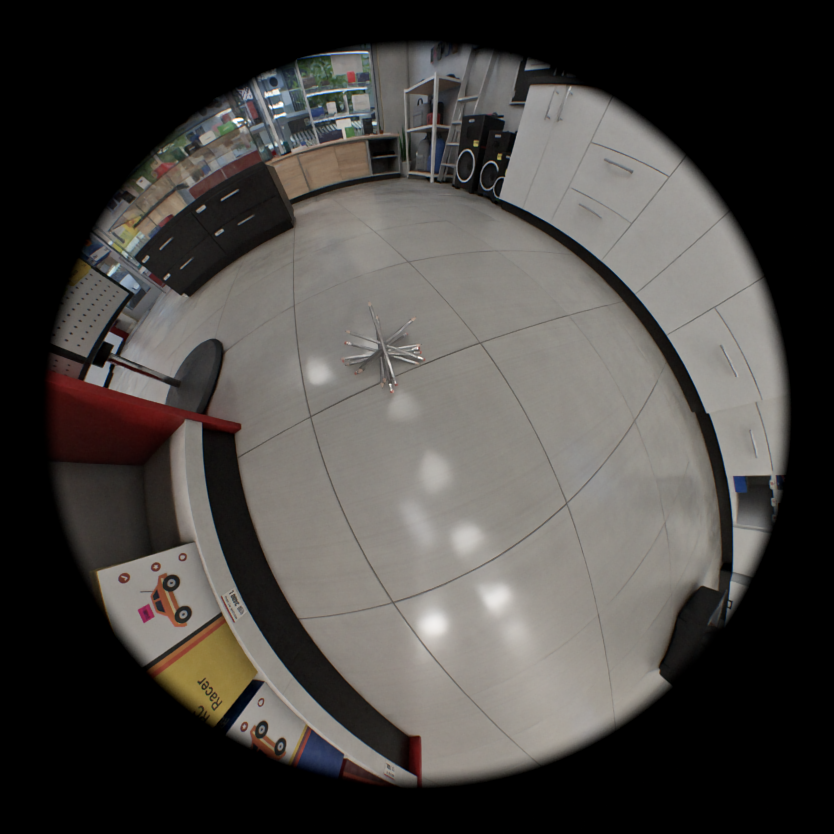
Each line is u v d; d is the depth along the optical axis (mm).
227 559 159
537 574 230
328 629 195
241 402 335
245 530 230
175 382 287
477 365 353
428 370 349
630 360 377
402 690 138
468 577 239
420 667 167
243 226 493
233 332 412
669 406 328
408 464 300
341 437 313
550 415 322
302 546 251
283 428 317
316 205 918
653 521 224
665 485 250
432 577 241
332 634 191
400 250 497
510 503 277
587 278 516
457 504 280
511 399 332
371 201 798
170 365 402
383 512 277
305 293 439
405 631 202
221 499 212
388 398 333
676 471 256
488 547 255
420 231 558
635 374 361
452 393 335
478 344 368
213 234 406
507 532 261
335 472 295
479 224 613
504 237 570
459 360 356
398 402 331
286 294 446
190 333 450
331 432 316
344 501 281
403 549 257
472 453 304
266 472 290
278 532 256
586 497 269
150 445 141
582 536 245
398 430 316
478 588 230
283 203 520
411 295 414
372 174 1174
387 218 630
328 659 164
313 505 276
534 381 344
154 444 148
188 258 397
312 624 195
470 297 415
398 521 272
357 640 190
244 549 203
